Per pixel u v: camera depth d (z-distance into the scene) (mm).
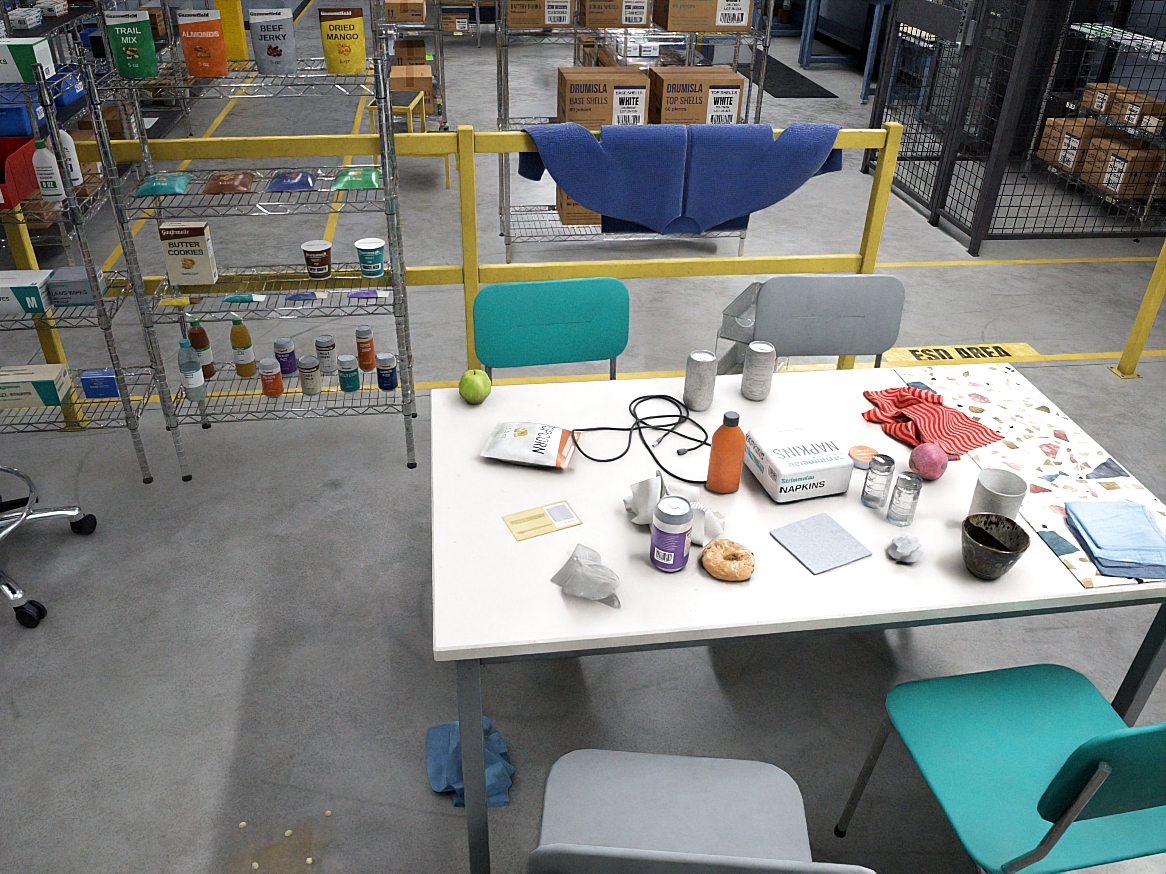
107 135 2387
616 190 3015
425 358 3734
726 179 3052
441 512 1669
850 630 1546
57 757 2066
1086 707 1682
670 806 1493
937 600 1498
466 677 1468
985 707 1680
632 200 3050
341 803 1991
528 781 2052
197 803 1979
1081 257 4886
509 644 1401
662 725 2193
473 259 3102
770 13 4071
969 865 1894
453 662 2349
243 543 2726
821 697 2275
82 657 2326
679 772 1550
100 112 2350
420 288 4321
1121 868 1888
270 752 2099
